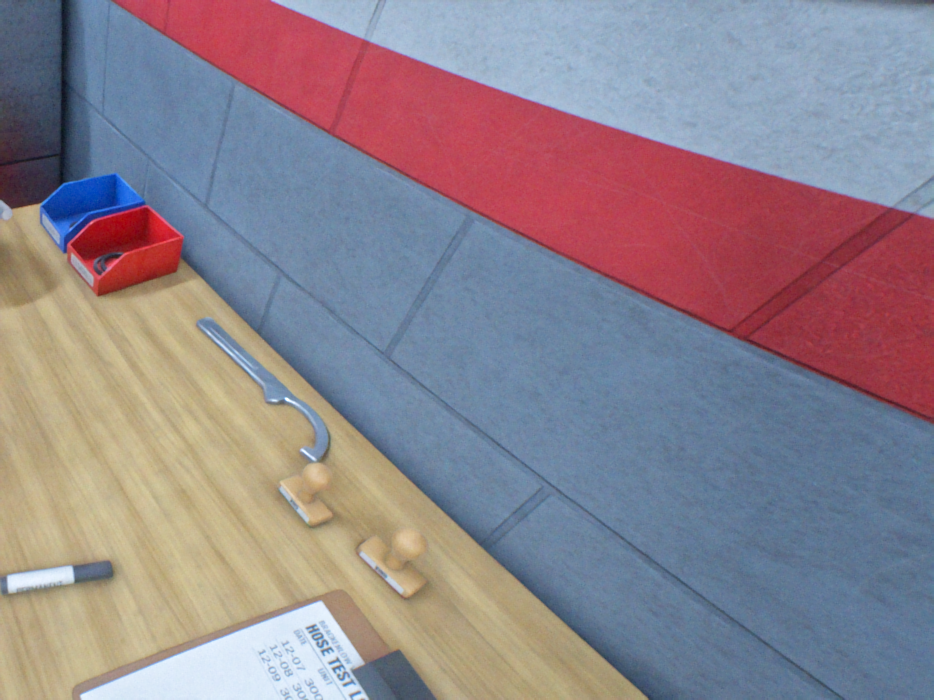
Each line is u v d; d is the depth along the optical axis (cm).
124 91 117.0
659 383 53.6
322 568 68.7
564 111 53.9
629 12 49.4
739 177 46.8
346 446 81.0
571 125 53.7
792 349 47.1
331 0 70.7
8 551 68.9
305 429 82.9
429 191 65.5
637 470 56.9
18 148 143.1
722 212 47.8
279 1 77.3
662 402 53.8
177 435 81.5
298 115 78.7
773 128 45.1
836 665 51.3
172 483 75.9
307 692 59.4
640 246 52.0
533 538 67.1
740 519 52.4
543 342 59.9
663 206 50.2
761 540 51.9
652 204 50.7
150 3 102.1
